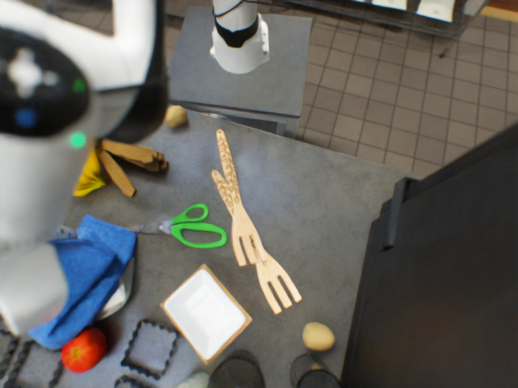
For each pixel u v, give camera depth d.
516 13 1.885
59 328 0.412
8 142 0.140
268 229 0.534
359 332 0.419
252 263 0.480
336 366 0.457
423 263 0.307
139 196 0.560
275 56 0.854
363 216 0.540
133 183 0.569
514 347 0.177
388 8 1.921
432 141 1.578
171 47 1.834
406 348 0.290
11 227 0.203
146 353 0.468
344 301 0.490
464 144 1.569
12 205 0.175
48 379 0.457
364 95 1.688
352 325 0.454
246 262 0.514
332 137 1.596
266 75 0.831
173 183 0.568
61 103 0.154
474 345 0.208
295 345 0.468
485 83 1.704
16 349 0.472
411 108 1.652
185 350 0.468
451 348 0.229
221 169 0.577
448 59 1.768
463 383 0.207
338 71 1.750
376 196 0.553
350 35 1.846
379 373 0.327
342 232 0.530
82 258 0.433
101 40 0.241
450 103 1.660
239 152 0.589
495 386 0.182
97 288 0.437
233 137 0.601
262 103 0.798
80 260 0.432
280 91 0.811
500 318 0.193
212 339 0.450
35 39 0.156
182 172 0.576
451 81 1.712
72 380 0.456
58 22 0.223
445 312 0.249
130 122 0.259
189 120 0.617
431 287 0.280
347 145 1.578
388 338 0.331
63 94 0.156
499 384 0.179
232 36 0.719
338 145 1.578
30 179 0.161
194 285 0.468
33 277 0.263
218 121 0.615
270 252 0.520
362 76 1.734
